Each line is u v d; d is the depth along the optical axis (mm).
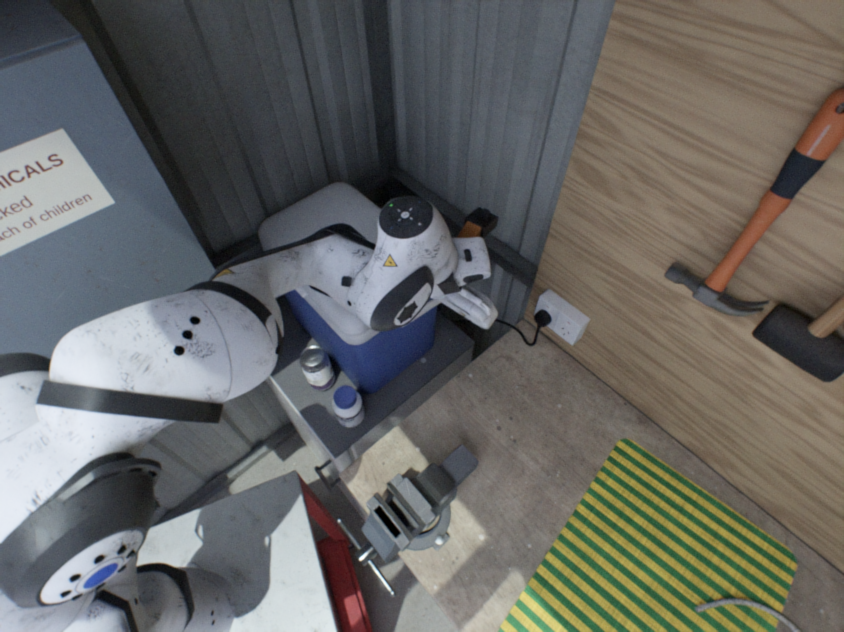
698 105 598
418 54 1031
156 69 826
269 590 856
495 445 1003
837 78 479
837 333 622
